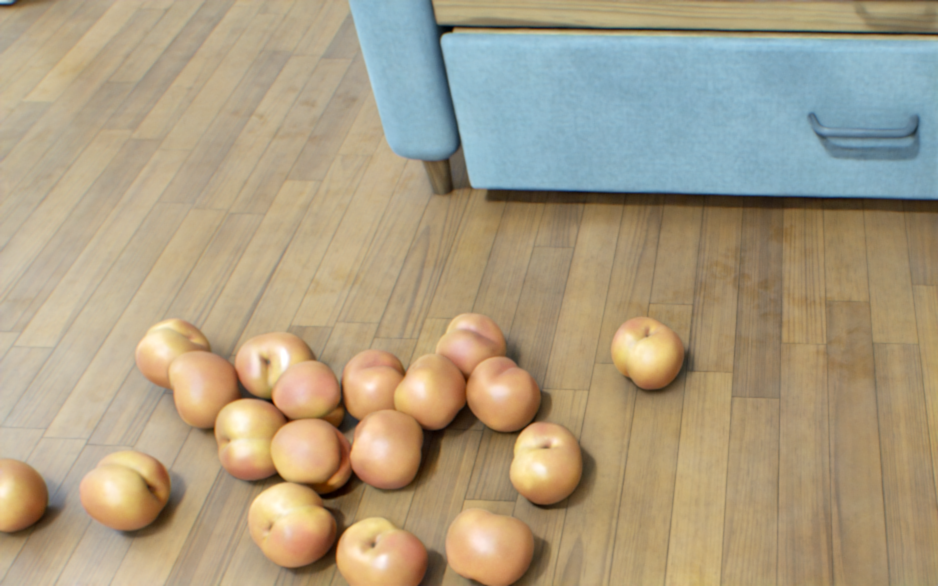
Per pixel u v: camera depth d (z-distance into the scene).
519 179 1.458
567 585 1.071
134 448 1.207
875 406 1.234
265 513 1.045
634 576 1.077
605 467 1.177
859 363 1.283
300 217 1.503
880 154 1.391
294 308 1.369
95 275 1.421
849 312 1.347
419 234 1.471
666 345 1.205
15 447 1.211
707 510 1.134
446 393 1.159
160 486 1.115
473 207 1.512
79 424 1.234
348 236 1.471
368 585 1.014
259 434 1.126
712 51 1.295
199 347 1.240
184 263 1.436
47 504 1.154
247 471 1.128
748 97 1.340
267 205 1.524
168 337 1.213
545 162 1.434
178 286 1.403
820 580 1.071
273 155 1.611
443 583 1.075
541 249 1.444
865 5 1.264
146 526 1.131
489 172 1.452
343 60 1.806
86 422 1.236
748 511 1.132
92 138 1.652
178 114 1.696
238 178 1.571
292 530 1.033
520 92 1.355
